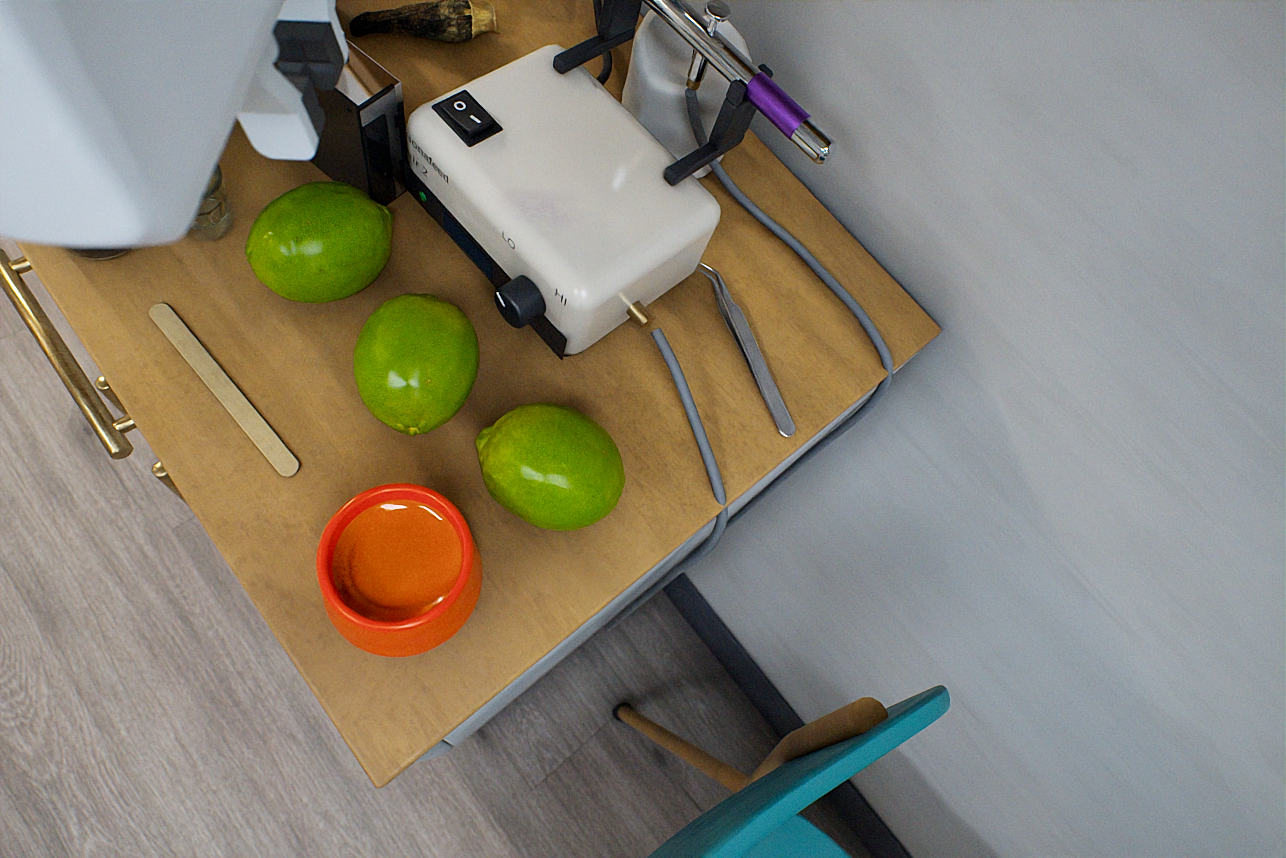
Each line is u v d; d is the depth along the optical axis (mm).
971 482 541
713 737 1120
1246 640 437
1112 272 383
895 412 564
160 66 140
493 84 390
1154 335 384
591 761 1074
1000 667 632
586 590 368
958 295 464
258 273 362
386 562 308
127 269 385
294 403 375
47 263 378
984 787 758
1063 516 493
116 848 929
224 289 391
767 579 888
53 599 1020
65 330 1164
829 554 748
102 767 958
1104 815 630
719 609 1059
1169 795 557
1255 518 395
